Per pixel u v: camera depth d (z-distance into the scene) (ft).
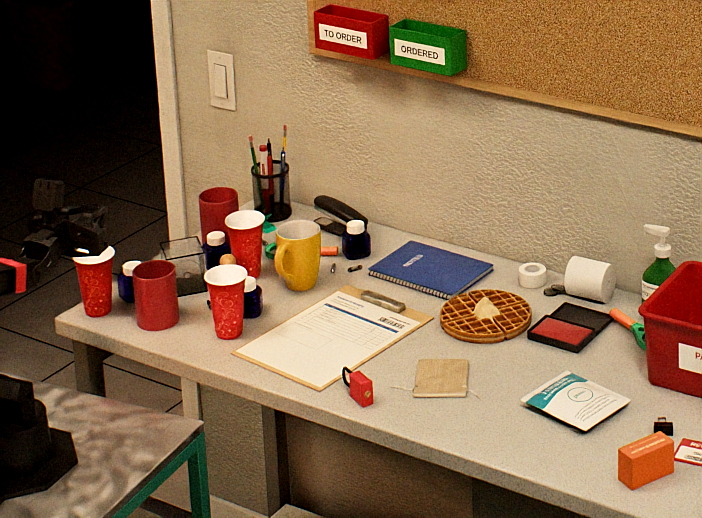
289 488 13.154
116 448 9.827
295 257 11.080
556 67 10.946
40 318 17.569
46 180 9.695
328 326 10.749
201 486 10.126
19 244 19.136
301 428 13.077
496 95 11.312
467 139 11.531
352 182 12.163
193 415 13.617
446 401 9.945
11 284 9.446
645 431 9.627
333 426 9.884
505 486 9.321
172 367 10.469
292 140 12.357
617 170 10.970
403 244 11.813
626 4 10.556
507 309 10.843
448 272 11.331
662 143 10.743
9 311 17.715
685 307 10.494
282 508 13.047
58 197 9.697
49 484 9.473
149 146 21.628
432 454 9.539
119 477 9.560
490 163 11.483
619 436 9.584
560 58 10.912
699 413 9.790
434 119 11.633
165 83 12.817
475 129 11.475
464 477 12.340
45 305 17.823
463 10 11.208
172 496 14.662
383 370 10.275
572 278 10.990
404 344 10.555
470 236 11.735
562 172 11.197
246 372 10.275
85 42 24.918
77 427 10.036
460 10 11.220
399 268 11.393
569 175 11.174
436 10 11.322
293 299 11.107
